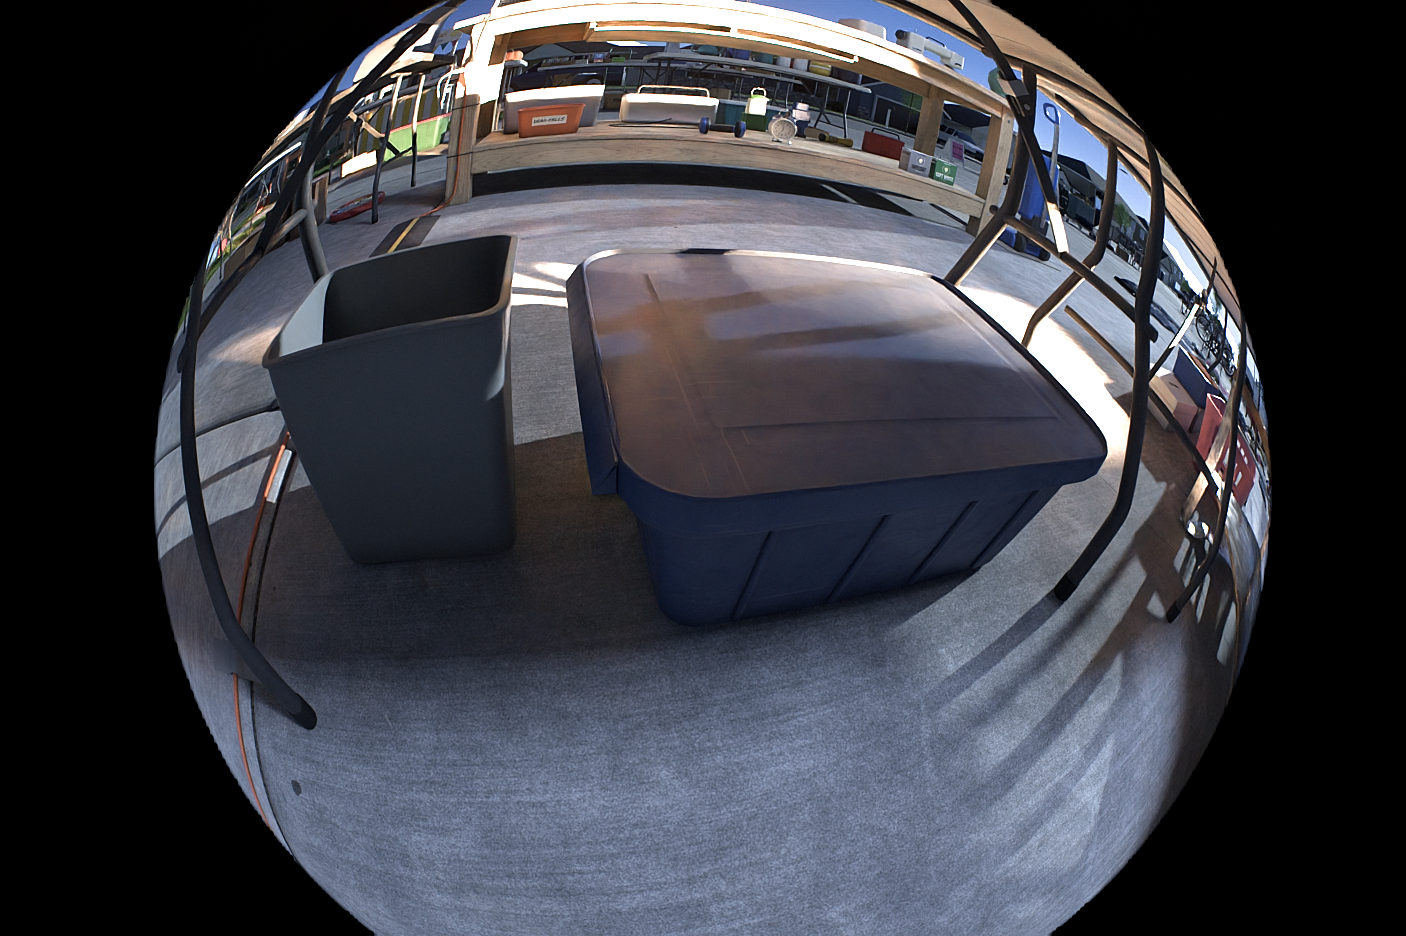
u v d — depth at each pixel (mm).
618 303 482
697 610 466
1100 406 1025
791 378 424
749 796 386
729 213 1485
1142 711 436
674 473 330
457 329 336
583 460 639
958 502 397
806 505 334
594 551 547
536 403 705
